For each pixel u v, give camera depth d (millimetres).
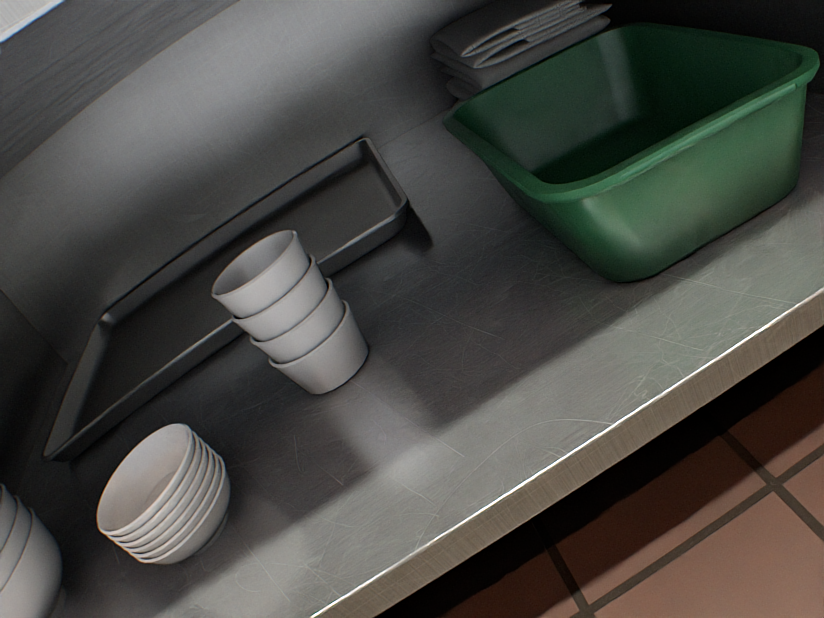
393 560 295
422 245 533
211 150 714
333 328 401
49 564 340
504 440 328
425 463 336
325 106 755
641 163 313
